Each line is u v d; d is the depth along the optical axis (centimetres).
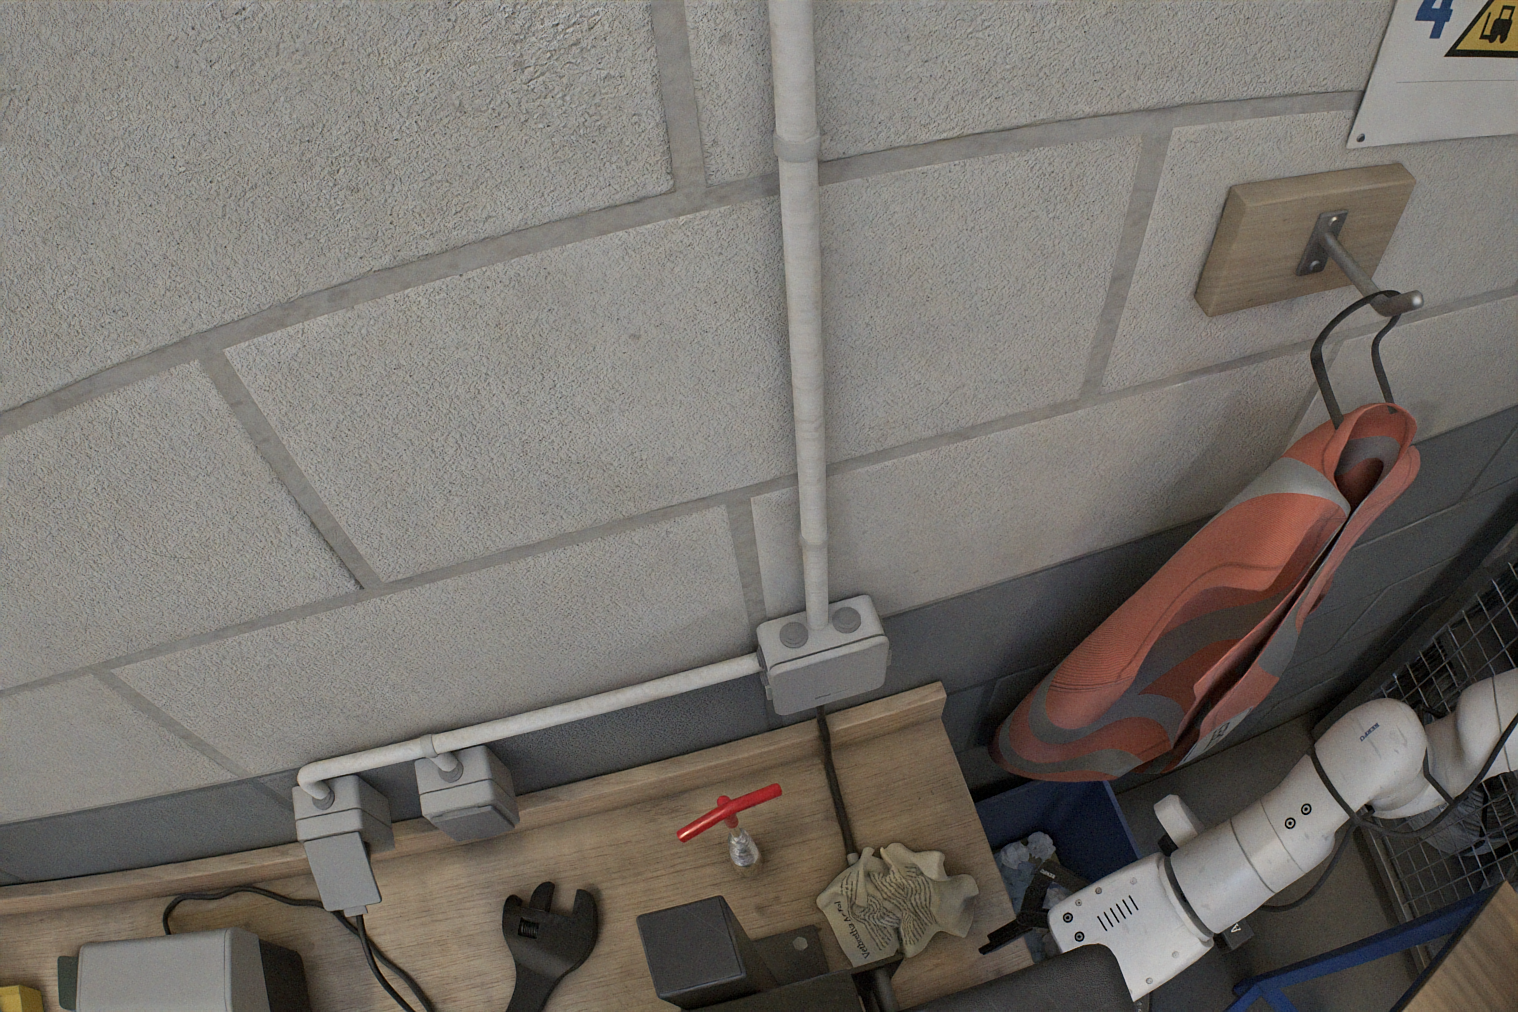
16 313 31.8
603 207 39.3
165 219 31.9
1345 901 163.0
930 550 72.1
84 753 61.8
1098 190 46.6
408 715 70.3
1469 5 39.8
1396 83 44.0
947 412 58.5
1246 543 57.5
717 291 45.3
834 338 50.3
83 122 27.1
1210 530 62.6
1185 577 64.5
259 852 84.5
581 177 37.7
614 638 69.3
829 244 44.8
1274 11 38.9
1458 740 55.8
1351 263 49.0
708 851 91.1
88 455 39.6
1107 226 48.9
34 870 78.3
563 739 81.3
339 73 30.2
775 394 52.5
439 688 68.2
